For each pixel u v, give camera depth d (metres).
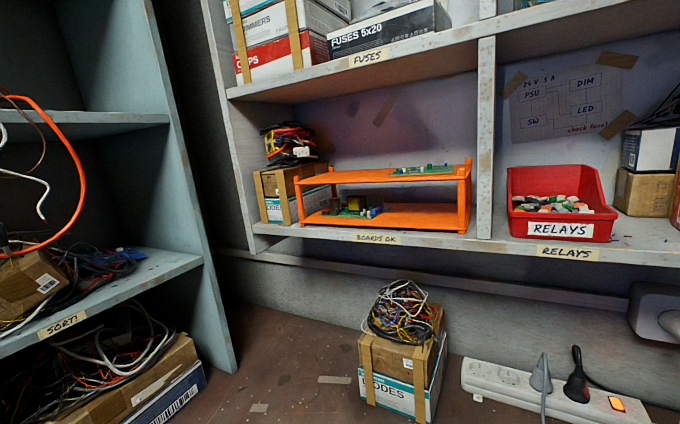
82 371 0.499
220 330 0.676
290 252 0.871
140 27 0.528
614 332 0.531
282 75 0.470
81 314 0.445
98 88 0.648
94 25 0.593
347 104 0.652
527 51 0.425
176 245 0.669
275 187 0.568
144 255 0.645
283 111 0.684
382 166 0.652
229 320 0.935
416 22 0.376
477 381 0.572
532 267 0.567
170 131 0.567
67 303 0.458
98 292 0.501
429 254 0.661
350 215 0.535
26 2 0.609
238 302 1.041
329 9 0.506
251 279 0.995
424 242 0.430
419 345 0.533
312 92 0.567
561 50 0.443
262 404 0.614
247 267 0.988
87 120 0.446
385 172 0.528
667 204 0.391
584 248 0.338
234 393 0.650
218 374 0.711
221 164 0.912
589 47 0.442
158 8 0.851
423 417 0.530
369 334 0.563
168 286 0.739
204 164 0.951
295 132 0.575
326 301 0.854
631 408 0.481
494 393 0.562
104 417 0.500
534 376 0.536
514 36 0.342
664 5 0.293
